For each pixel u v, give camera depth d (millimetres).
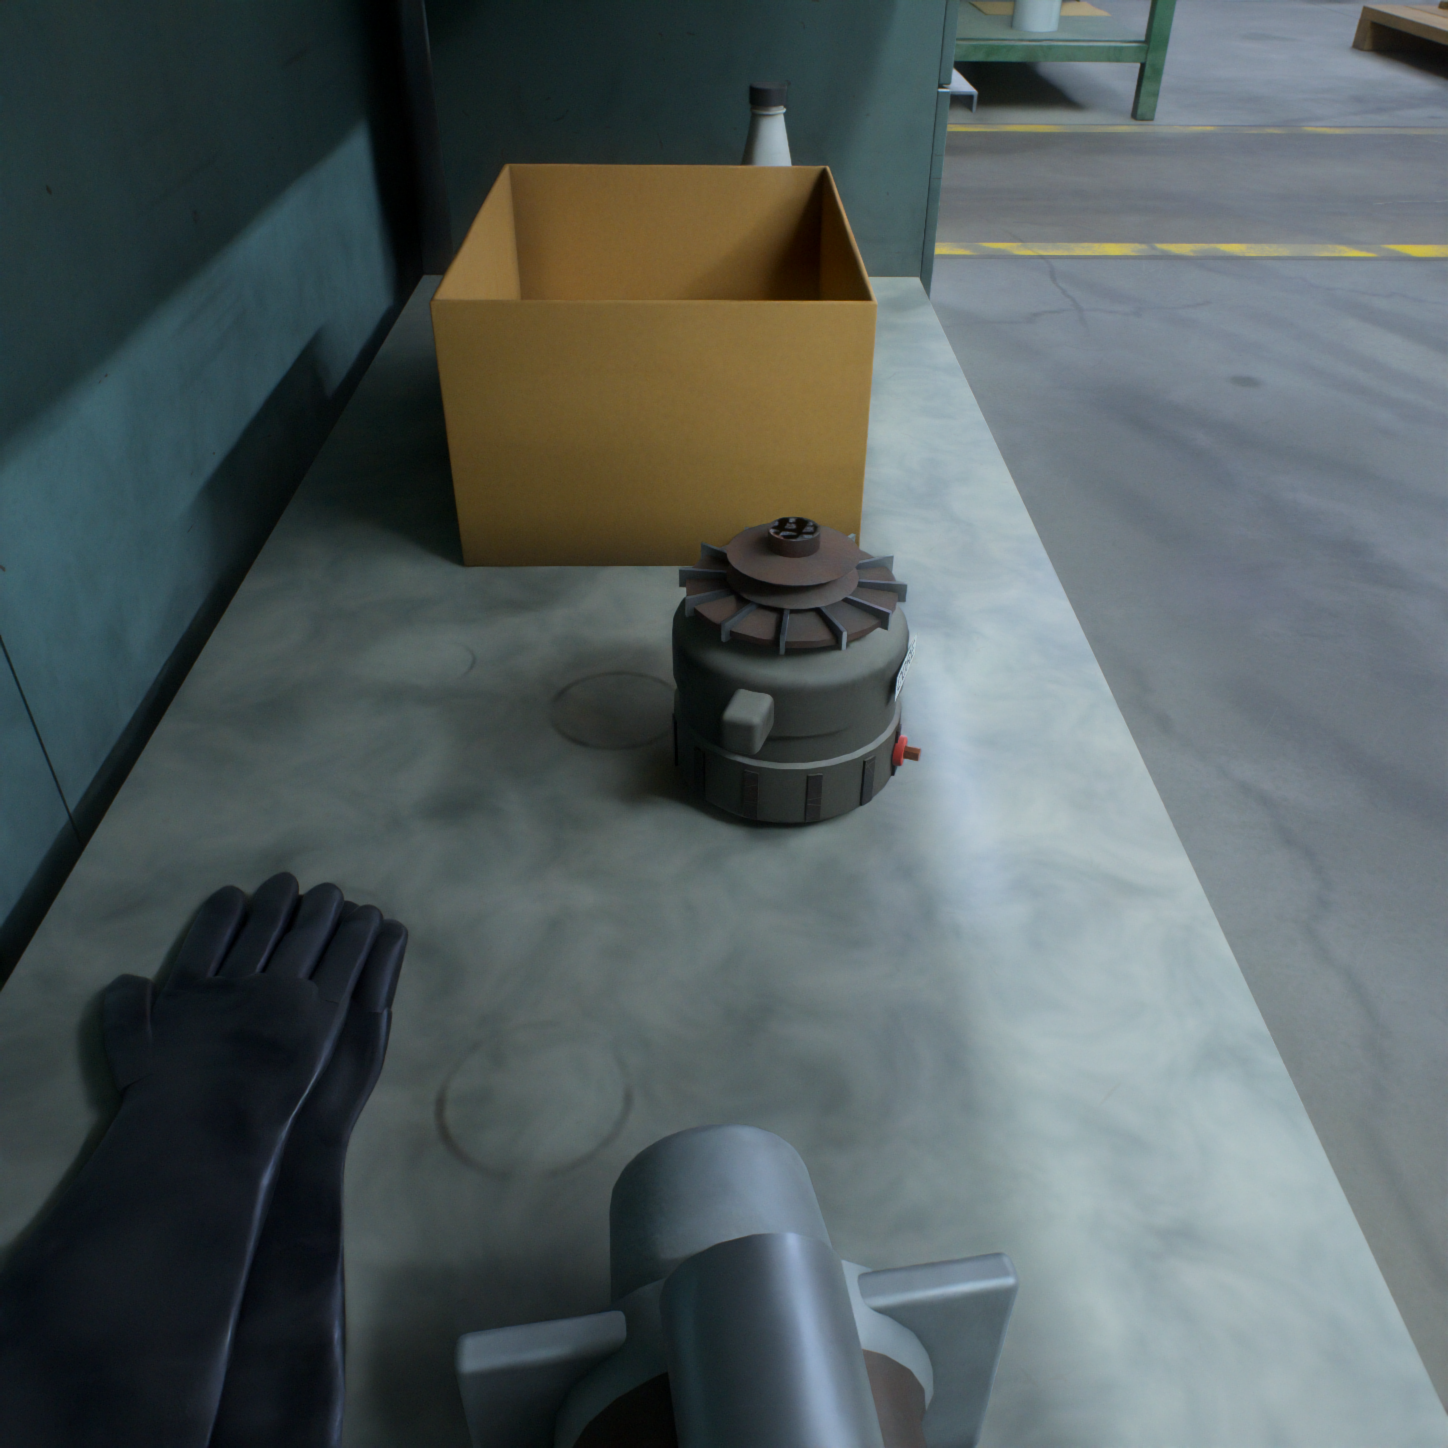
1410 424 1666
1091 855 701
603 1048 588
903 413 1210
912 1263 503
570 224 1190
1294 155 2974
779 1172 432
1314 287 2144
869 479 1090
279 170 1179
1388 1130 771
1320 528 1420
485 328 850
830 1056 586
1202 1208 524
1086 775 759
